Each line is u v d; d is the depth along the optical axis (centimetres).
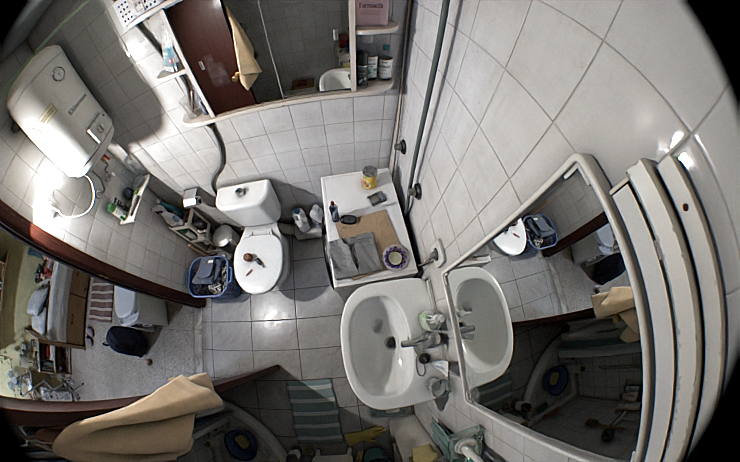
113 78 49.0
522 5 19.3
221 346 157.9
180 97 73.6
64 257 49.0
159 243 127.4
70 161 42.8
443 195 70.3
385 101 99.5
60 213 46.2
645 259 10.0
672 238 6.8
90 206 68.5
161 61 55.1
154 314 145.8
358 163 139.7
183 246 156.1
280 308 173.4
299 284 182.0
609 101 13.6
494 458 36.7
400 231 107.0
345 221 107.2
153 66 55.1
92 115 45.5
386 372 85.4
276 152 120.1
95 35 27.5
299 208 171.9
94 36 27.5
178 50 45.6
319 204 177.4
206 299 174.5
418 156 87.6
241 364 152.7
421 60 64.0
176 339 157.0
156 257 122.5
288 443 125.8
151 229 120.2
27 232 27.0
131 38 39.5
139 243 107.2
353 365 80.1
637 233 11.0
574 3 10.9
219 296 156.4
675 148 6.5
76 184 57.9
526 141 31.1
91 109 44.2
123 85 54.6
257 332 164.6
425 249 94.9
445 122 59.6
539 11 17.1
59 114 28.9
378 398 73.3
